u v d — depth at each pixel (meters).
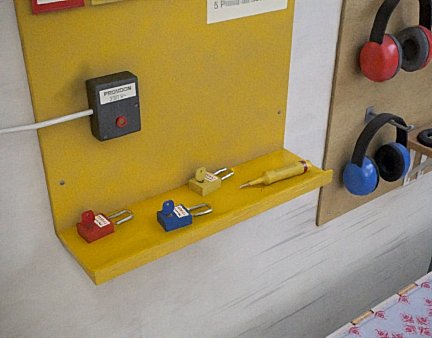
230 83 0.963
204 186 0.960
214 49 0.910
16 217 0.839
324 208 1.318
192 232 0.865
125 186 0.919
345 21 1.082
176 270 1.110
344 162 1.286
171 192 0.975
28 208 0.845
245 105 1.007
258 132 1.059
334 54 1.122
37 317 0.945
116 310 1.054
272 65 1.006
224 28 0.904
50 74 0.757
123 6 0.780
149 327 1.134
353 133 1.259
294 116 1.129
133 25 0.802
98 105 0.786
